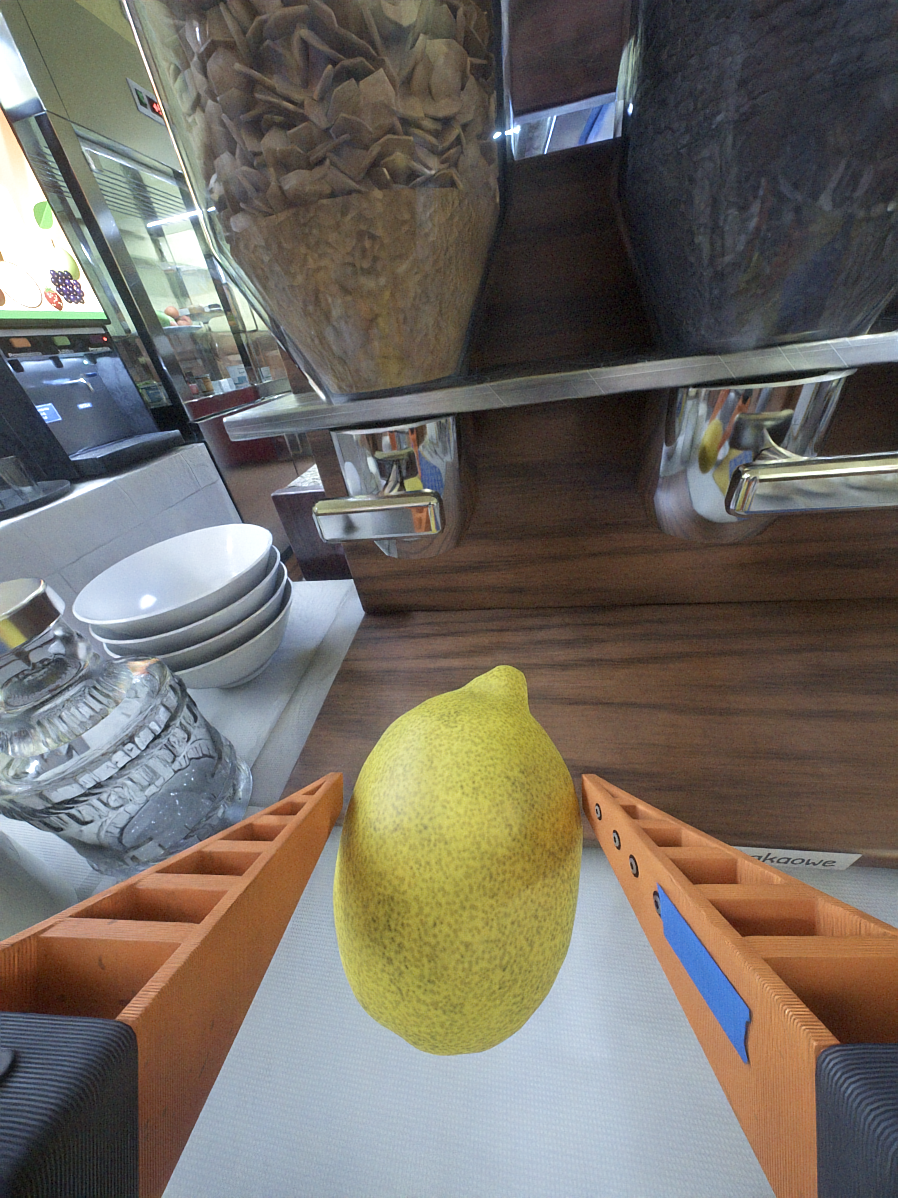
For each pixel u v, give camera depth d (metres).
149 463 1.272
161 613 0.233
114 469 1.150
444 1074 0.138
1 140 0.946
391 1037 0.147
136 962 0.052
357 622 0.376
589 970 0.155
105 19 1.541
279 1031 0.152
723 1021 0.051
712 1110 0.123
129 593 0.301
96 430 1.297
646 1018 0.142
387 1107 0.133
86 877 0.211
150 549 0.325
